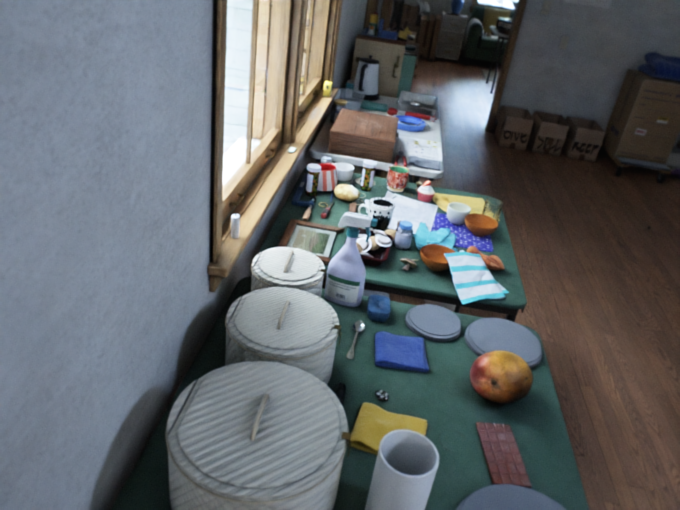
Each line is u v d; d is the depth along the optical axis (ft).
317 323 4.082
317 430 3.131
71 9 2.101
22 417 2.255
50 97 2.069
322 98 9.130
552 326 9.489
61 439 2.603
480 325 5.090
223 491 2.752
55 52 2.051
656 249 12.672
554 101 18.414
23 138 1.959
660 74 15.927
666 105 16.058
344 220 4.826
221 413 3.150
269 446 2.995
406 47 12.375
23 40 1.871
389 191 7.476
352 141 8.183
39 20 1.933
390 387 4.308
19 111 1.913
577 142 17.513
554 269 11.246
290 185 7.655
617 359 8.917
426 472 3.215
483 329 5.042
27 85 1.930
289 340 3.876
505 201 14.000
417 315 5.101
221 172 4.218
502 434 4.000
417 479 2.937
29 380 2.258
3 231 1.941
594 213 14.053
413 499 3.016
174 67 3.128
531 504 3.496
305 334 3.955
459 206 7.008
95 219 2.556
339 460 3.036
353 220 4.800
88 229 2.509
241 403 3.233
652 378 8.610
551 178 15.899
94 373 2.818
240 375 3.428
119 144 2.655
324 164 7.429
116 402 3.151
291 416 3.196
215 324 4.703
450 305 9.395
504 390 4.096
